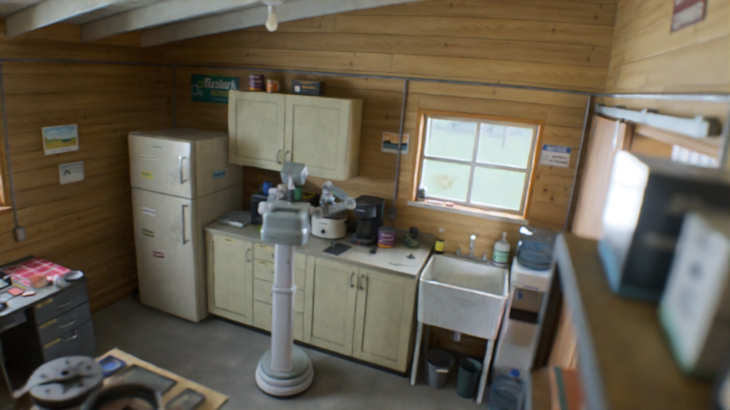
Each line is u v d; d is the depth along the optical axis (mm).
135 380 1662
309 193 3656
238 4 2555
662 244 703
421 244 3399
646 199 700
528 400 1087
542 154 2963
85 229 3436
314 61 3434
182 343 3355
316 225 3357
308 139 3282
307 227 2648
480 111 3055
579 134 2848
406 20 3102
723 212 651
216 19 3329
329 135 3210
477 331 2788
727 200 645
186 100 3989
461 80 3056
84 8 2235
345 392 2967
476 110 3063
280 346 2819
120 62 3480
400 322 3003
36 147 2925
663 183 684
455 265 3236
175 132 3639
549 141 2929
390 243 3262
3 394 2521
